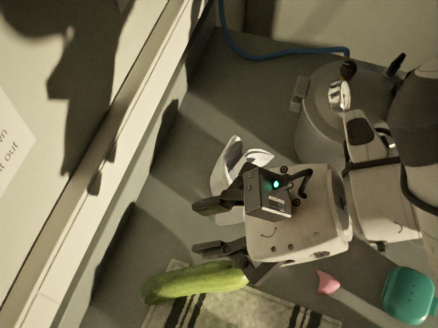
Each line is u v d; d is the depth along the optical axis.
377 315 0.633
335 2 1.188
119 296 0.647
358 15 1.199
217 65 0.873
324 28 1.278
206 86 0.846
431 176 0.264
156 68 0.613
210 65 0.873
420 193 0.282
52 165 0.467
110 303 0.642
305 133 0.693
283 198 0.394
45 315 0.483
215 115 0.812
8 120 0.368
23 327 0.438
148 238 0.692
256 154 0.702
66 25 0.419
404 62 1.286
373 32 1.232
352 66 0.646
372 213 0.371
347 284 0.656
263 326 0.622
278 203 0.386
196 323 0.624
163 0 0.647
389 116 0.287
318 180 0.419
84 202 0.505
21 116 0.390
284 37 1.359
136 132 0.605
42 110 0.420
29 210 0.447
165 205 0.720
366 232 0.381
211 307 0.635
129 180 0.662
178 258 0.675
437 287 0.652
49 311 0.491
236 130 0.795
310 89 0.671
